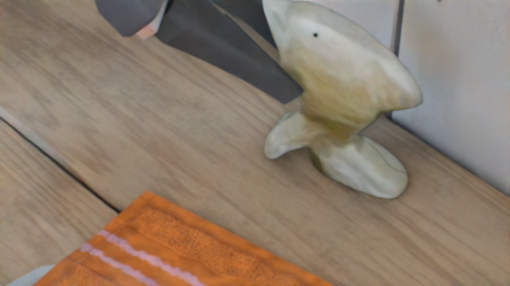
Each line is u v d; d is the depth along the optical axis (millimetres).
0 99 859
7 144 830
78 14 920
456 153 837
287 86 771
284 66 779
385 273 763
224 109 856
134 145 832
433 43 808
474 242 781
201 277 753
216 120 849
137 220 782
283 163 823
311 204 800
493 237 784
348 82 764
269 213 794
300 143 809
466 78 801
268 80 766
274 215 793
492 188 812
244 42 753
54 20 915
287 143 810
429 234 785
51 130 840
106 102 859
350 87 765
